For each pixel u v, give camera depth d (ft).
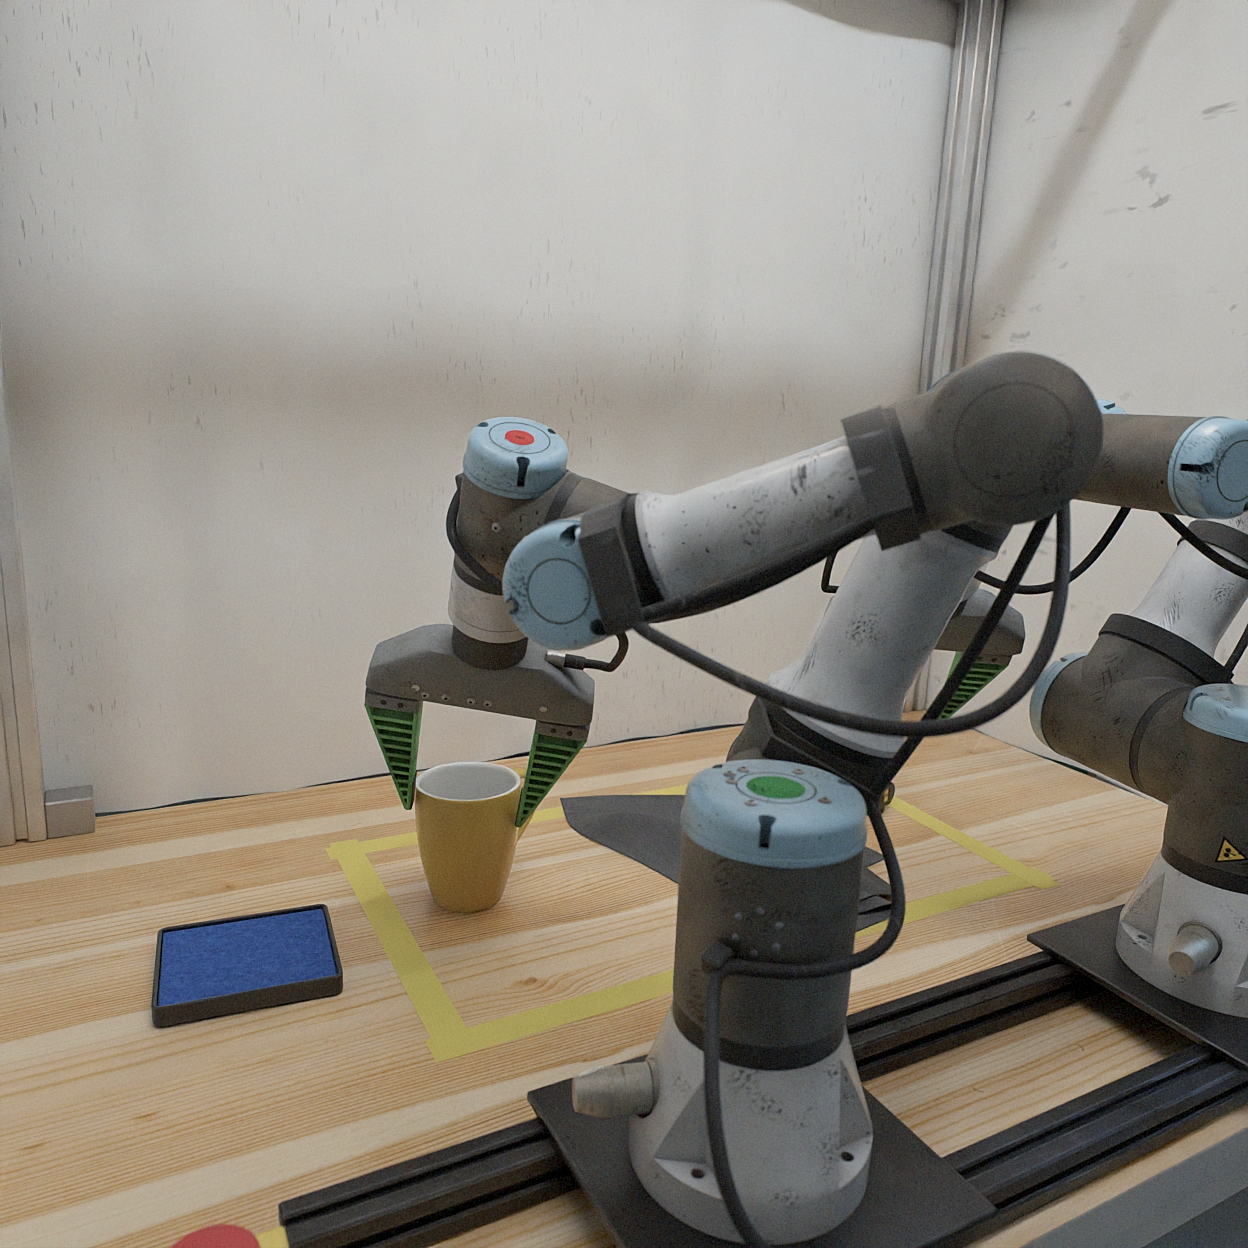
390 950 2.509
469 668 2.265
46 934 2.514
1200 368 3.487
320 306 3.211
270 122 3.023
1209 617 2.529
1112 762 2.479
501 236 3.440
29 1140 1.837
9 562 2.815
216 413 3.116
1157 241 3.588
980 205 4.230
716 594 1.468
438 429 3.466
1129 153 3.641
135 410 3.024
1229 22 3.321
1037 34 3.969
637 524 1.560
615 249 3.649
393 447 3.416
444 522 3.549
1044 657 1.346
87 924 2.568
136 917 2.612
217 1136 1.868
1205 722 2.210
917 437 1.427
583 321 3.640
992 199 4.211
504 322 3.513
